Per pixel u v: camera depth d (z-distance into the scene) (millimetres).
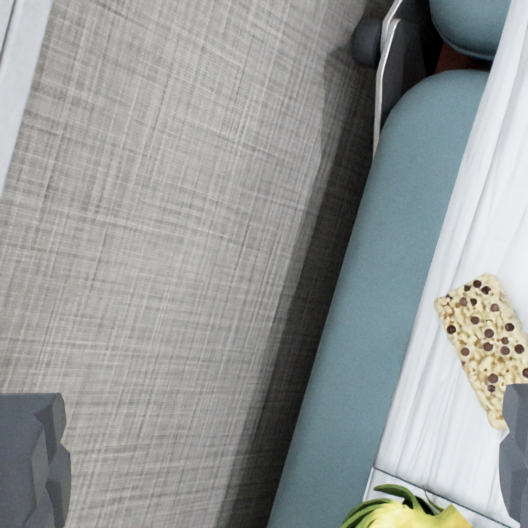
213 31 572
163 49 542
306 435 636
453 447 575
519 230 569
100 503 600
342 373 625
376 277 620
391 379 605
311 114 678
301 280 725
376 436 606
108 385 577
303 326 745
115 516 616
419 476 584
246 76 608
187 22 553
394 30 638
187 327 625
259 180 648
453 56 721
